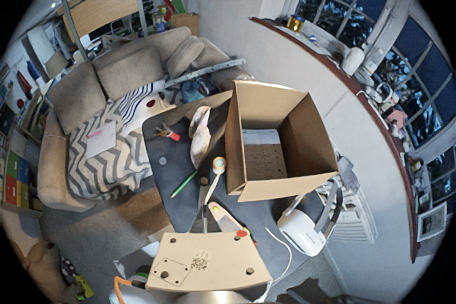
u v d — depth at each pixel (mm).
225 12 776
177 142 461
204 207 240
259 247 326
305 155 316
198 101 556
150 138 456
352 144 472
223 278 64
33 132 718
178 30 867
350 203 448
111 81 763
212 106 550
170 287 50
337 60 448
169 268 68
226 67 805
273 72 752
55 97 447
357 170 472
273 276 275
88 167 596
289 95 328
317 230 270
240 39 834
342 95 438
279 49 619
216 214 348
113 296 102
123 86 836
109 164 641
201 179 389
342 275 575
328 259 769
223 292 51
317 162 274
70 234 570
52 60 343
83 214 750
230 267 76
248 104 364
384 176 322
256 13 580
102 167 622
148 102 789
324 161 254
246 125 458
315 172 276
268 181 200
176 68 921
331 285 598
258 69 852
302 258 303
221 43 1057
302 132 334
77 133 684
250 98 343
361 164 444
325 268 738
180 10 1040
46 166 358
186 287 53
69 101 564
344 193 478
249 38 758
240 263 80
